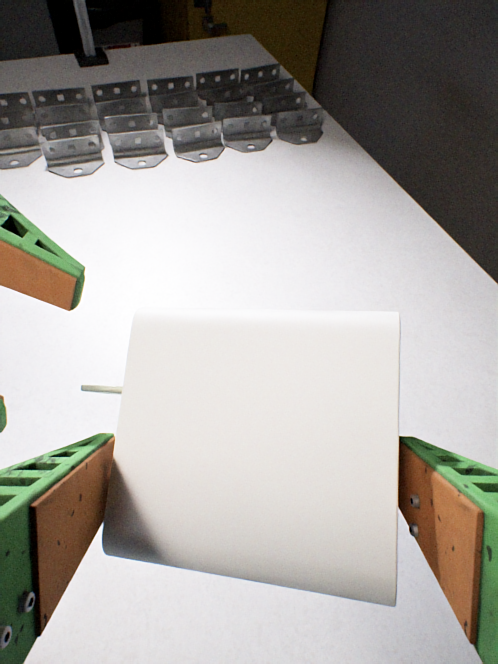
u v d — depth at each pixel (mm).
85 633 375
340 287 623
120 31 1785
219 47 1038
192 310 114
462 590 79
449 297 624
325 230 690
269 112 863
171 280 610
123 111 816
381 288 626
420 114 1532
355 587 91
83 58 938
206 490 102
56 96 813
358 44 1731
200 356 109
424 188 1607
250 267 634
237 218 694
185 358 110
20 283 122
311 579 93
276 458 100
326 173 778
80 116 798
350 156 813
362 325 101
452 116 1411
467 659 382
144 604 390
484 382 546
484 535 73
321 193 744
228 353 108
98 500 104
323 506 95
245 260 642
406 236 694
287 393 102
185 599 394
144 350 113
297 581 94
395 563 90
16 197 689
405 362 555
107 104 795
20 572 72
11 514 69
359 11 1678
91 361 528
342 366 100
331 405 99
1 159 736
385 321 101
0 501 77
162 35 2000
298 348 104
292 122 832
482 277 652
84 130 761
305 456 98
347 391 99
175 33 1809
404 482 109
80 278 117
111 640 374
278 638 381
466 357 566
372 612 397
